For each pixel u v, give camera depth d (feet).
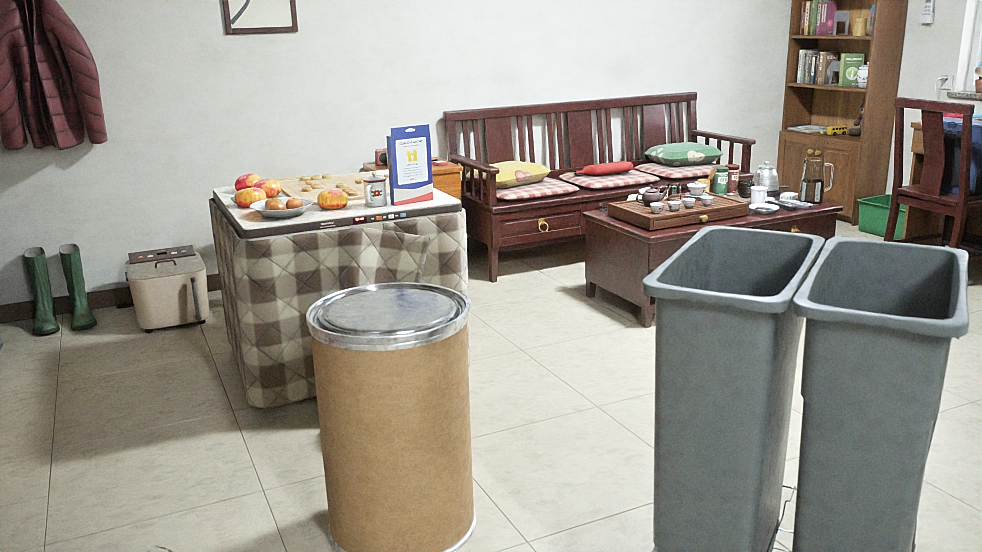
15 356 11.941
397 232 9.715
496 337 12.137
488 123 15.743
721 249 6.529
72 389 10.809
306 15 14.063
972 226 16.055
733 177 14.116
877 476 4.923
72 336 12.644
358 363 6.577
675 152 16.252
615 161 17.494
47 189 13.094
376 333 6.559
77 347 12.207
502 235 14.356
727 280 6.578
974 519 7.575
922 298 5.927
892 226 14.435
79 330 12.885
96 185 13.378
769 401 5.234
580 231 14.999
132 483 8.562
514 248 14.599
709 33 17.650
